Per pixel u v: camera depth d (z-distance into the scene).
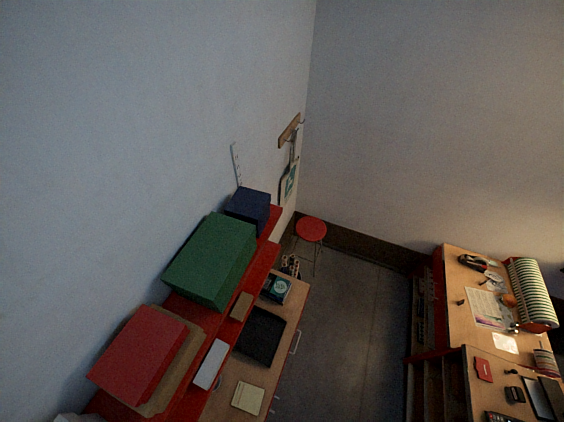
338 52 1.326
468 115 1.300
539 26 0.976
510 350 1.483
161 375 0.532
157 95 0.502
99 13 0.361
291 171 1.730
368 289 2.483
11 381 0.409
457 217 1.811
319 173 2.038
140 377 0.491
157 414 0.570
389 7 1.111
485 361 1.298
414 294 2.331
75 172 0.399
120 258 0.547
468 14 1.029
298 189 2.295
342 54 1.326
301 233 2.158
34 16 0.298
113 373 0.494
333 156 1.852
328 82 1.464
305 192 2.287
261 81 0.919
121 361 0.509
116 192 0.483
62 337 0.473
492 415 1.129
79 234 0.439
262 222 0.900
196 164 0.701
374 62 1.293
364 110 1.502
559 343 2.060
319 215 2.461
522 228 1.664
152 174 0.557
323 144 1.808
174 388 0.588
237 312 1.005
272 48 0.918
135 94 0.455
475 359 1.308
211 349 0.902
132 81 0.442
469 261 1.830
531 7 0.949
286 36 1.002
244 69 0.781
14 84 0.300
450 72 1.197
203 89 0.628
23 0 0.285
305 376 1.963
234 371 1.245
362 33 1.222
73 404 0.552
